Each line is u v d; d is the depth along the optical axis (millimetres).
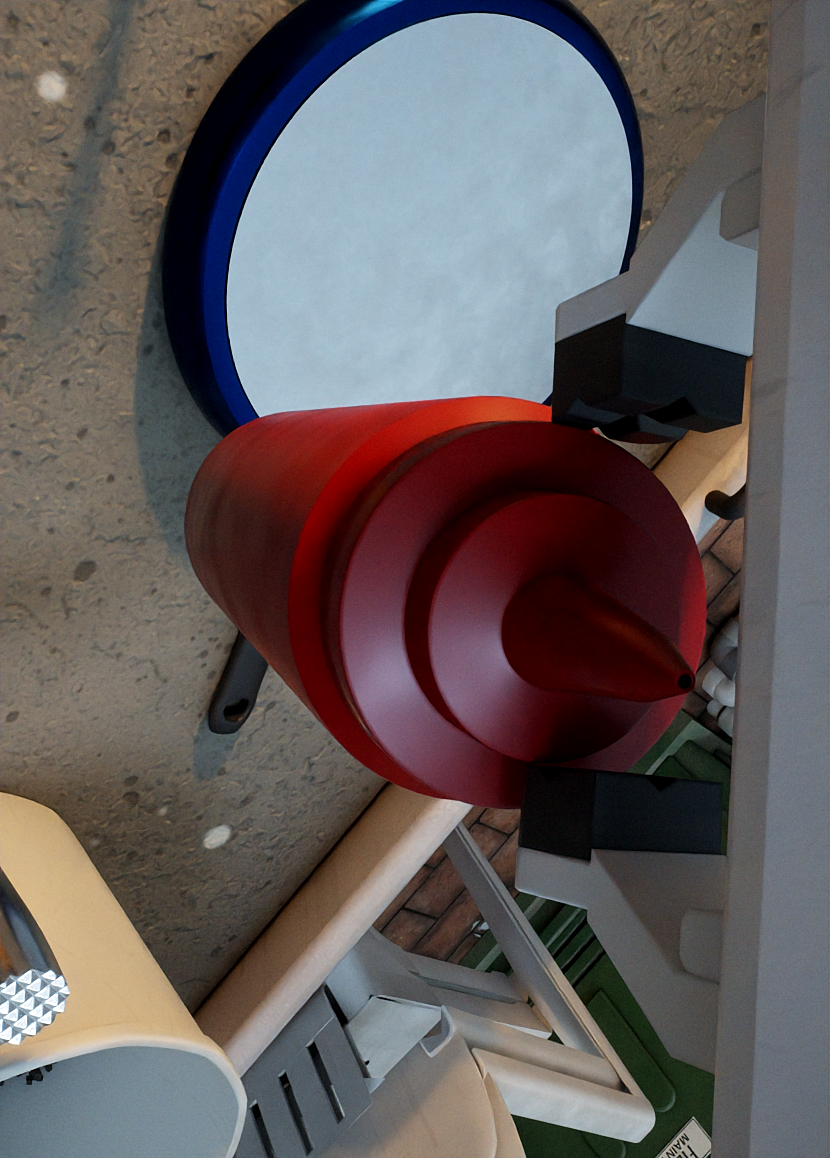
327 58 472
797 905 99
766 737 104
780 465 107
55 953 521
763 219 115
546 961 1838
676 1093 2223
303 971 714
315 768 726
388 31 478
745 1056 102
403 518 154
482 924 2523
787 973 99
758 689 106
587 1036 1803
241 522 218
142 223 496
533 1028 1799
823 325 105
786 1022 98
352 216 509
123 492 558
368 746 171
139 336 522
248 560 204
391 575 155
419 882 2327
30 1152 626
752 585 109
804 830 99
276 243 498
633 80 583
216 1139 581
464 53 498
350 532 158
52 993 361
